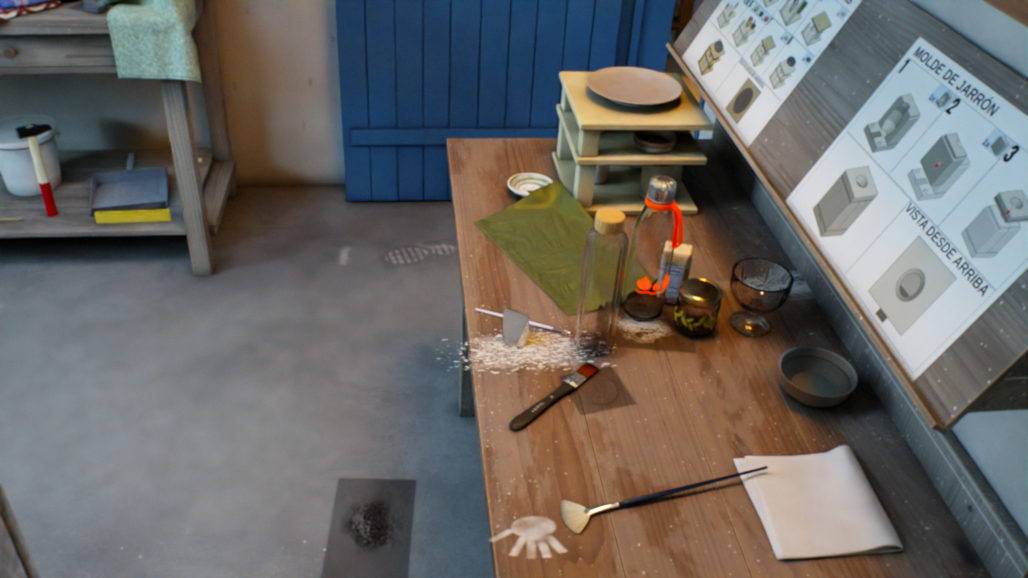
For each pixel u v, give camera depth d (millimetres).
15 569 1094
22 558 1141
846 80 1340
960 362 974
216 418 2393
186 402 2437
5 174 2906
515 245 1684
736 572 1094
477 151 2002
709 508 1178
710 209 1839
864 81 1302
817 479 1218
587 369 1390
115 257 2996
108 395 2442
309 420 2407
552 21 3045
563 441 1268
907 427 1299
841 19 1408
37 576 1181
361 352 2653
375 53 3044
